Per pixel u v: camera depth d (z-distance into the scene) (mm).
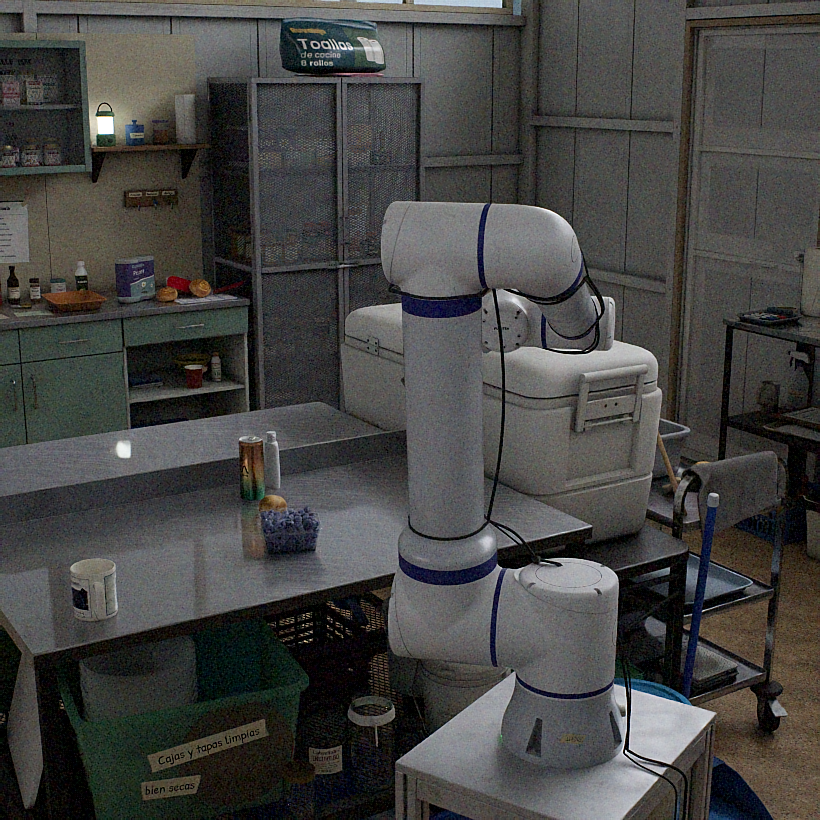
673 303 6126
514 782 1894
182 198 5982
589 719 1936
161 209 5938
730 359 5165
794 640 4230
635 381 3083
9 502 2726
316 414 3651
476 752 1980
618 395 3063
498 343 2295
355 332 3636
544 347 2320
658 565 3081
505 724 2004
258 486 2883
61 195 5671
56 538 2655
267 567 2502
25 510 2749
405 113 5970
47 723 2166
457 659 1975
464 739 2019
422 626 1953
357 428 3505
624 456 3132
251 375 5928
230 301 5633
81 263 5662
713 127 5844
